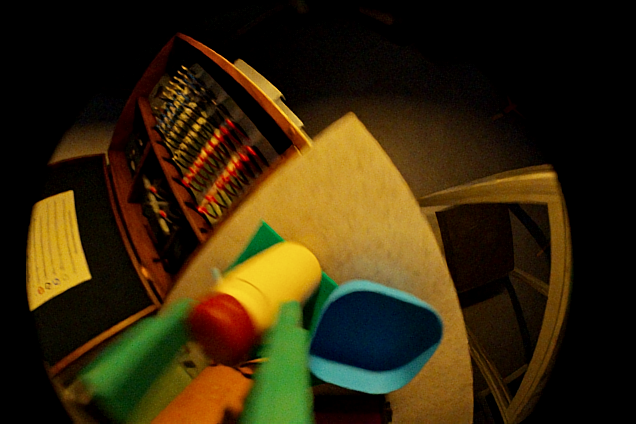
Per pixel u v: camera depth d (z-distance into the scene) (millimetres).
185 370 375
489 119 438
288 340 57
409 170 769
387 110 685
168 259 384
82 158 218
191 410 179
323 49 609
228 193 249
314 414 198
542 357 92
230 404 202
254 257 178
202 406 188
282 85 792
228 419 181
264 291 87
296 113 846
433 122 617
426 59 426
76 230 216
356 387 131
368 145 112
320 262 157
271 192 151
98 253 261
